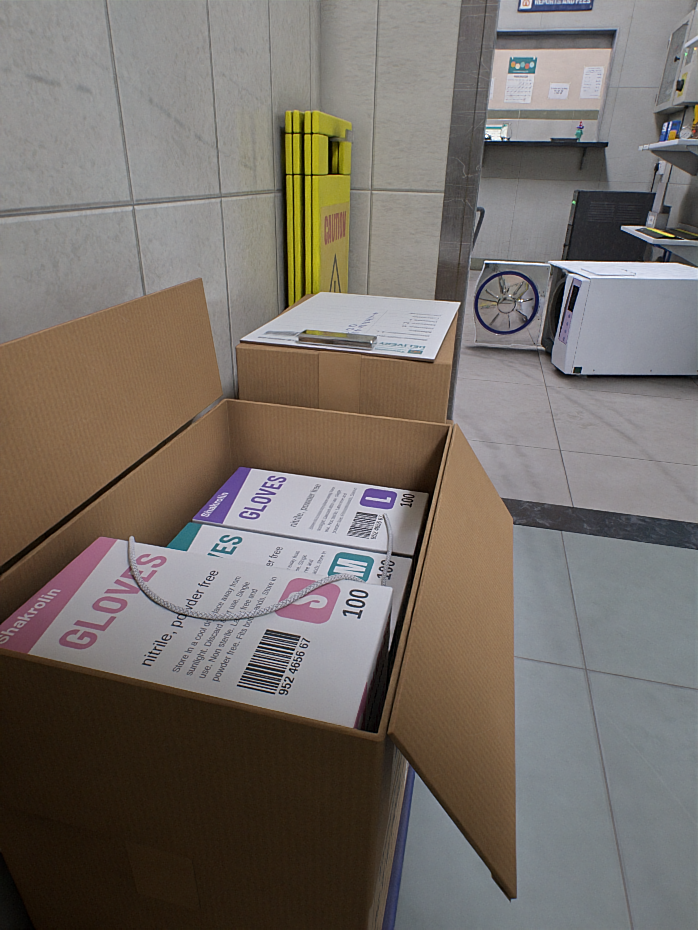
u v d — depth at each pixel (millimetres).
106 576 392
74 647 334
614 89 4132
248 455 679
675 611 1101
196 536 550
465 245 1110
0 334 412
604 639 1029
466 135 1031
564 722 871
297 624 355
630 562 1237
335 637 346
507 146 4431
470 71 988
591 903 655
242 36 722
